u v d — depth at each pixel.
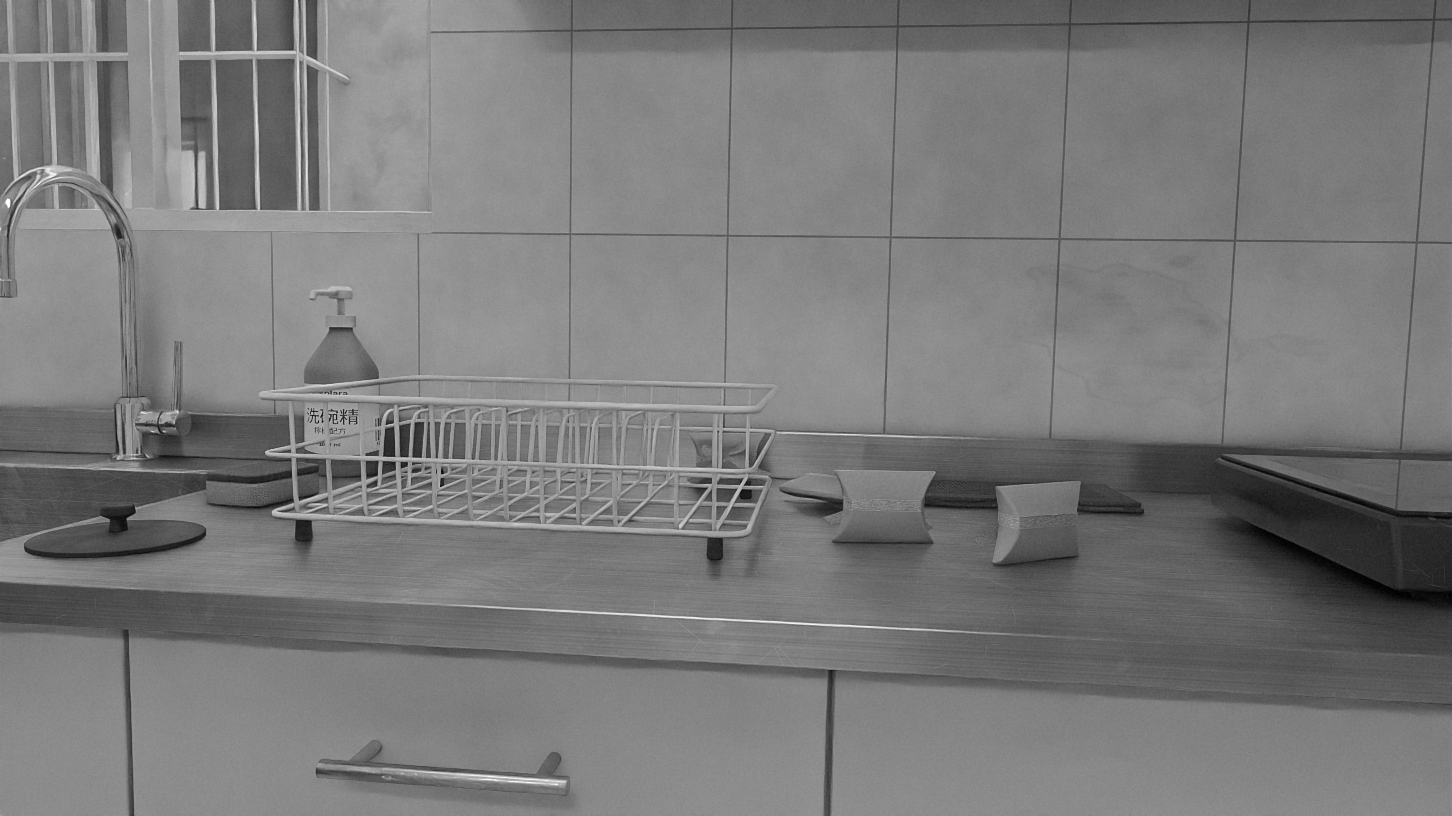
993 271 1.166
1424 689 0.575
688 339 1.212
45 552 0.739
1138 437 1.163
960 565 0.771
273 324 1.269
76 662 0.691
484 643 0.636
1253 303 1.137
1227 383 1.147
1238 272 1.136
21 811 0.706
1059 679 0.597
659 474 1.073
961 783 0.629
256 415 1.266
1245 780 0.610
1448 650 0.583
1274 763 0.607
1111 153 1.141
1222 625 0.624
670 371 1.218
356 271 1.252
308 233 1.254
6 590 0.671
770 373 1.204
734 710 0.642
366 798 0.676
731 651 0.618
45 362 1.309
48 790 0.702
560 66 1.202
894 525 0.839
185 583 0.674
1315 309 1.130
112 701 0.691
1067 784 0.622
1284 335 1.136
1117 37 1.130
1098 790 0.620
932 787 0.632
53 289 1.299
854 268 1.183
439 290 1.242
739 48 1.177
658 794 0.652
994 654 0.601
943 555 0.805
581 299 1.223
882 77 1.162
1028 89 1.145
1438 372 1.121
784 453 1.194
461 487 1.090
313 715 0.675
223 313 1.276
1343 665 0.579
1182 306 1.146
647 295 1.213
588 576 0.714
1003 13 1.141
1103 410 1.165
